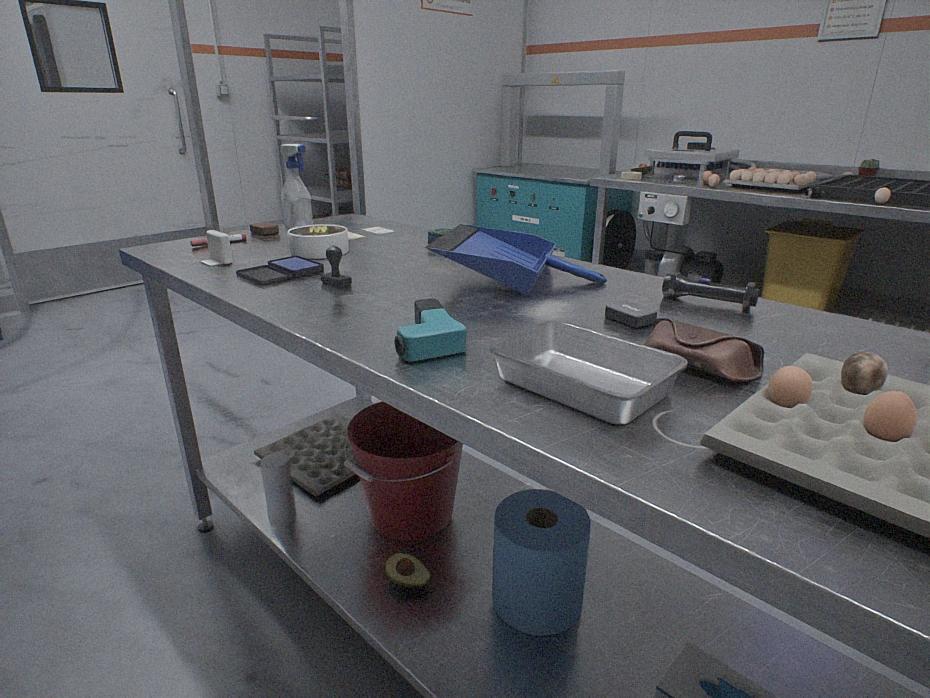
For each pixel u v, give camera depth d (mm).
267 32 4116
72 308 3603
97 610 1470
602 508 565
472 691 1035
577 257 3283
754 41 2932
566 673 1068
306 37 4129
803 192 2354
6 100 3300
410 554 1288
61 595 1514
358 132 3038
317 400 2505
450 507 1421
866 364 668
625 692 1034
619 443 619
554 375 672
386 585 1261
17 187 3440
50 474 2004
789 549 473
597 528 1432
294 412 2408
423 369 788
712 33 3053
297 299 1064
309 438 1770
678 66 3217
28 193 3485
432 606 1209
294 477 1576
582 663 1087
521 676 1062
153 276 1299
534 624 1132
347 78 2944
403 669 1082
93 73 6080
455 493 1442
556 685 1046
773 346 866
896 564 458
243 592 1525
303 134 4246
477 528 1430
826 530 494
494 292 1107
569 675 1064
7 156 3369
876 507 488
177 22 3713
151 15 3689
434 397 714
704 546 497
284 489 1396
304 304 1038
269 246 1452
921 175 2560
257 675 1305
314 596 1514
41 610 1470
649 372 745
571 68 3664
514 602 1132
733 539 483
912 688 1281
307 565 1315
